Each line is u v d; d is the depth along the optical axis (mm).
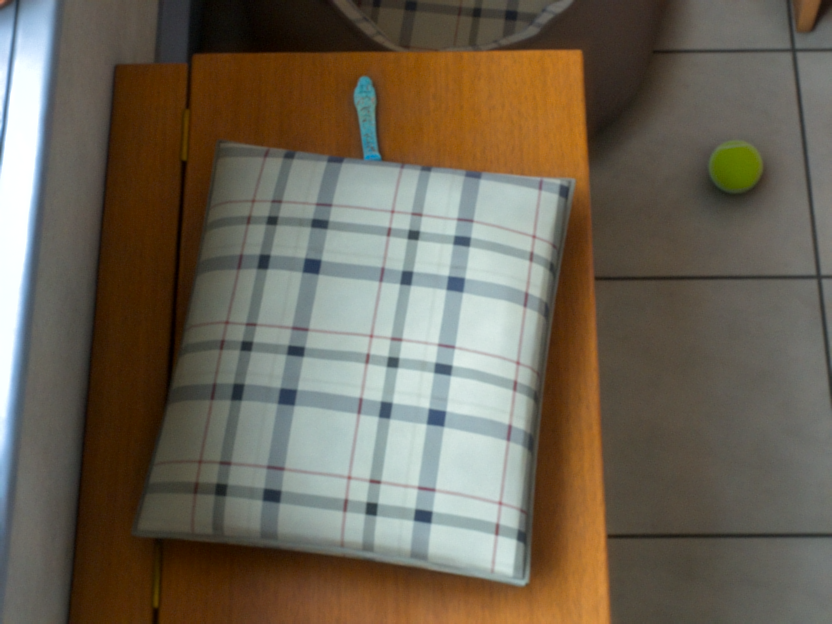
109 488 1715
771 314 2281
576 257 1811
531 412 1654
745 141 2393
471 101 1894
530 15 2415
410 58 1920
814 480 2184
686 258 2319
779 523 2161
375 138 1867
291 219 1715
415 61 1918
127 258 1822
